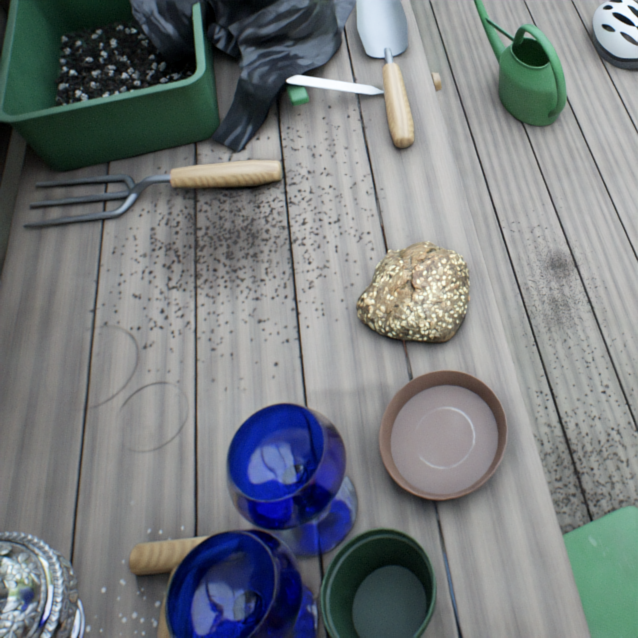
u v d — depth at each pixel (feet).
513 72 6.565
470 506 2.193
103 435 2.328
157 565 2.038
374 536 1.965
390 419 2.322
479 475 2.236
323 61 3.280
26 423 2.352
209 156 3.041
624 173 6.482
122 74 3.279
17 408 2.382
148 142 2.994
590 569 4.462
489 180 6.438
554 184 6.409
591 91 7.112
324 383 2.432
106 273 2.695
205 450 2.298
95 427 2.343
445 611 2.025
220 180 2.860
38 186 2.946
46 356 2.494
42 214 2.861
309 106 3.216
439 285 2.514
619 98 7.054
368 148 3.068
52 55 3.311
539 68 6.437
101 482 2.239
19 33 3.044
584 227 6.127
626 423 5.106
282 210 2.869
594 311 5.648
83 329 2.556
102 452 2.295
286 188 2.939
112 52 3.351
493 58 7.405
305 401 2.419
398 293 2.506
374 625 1.994
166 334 2.543
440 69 7.310
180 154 3.048
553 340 5.495
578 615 2.018
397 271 2.557
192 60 3.318
